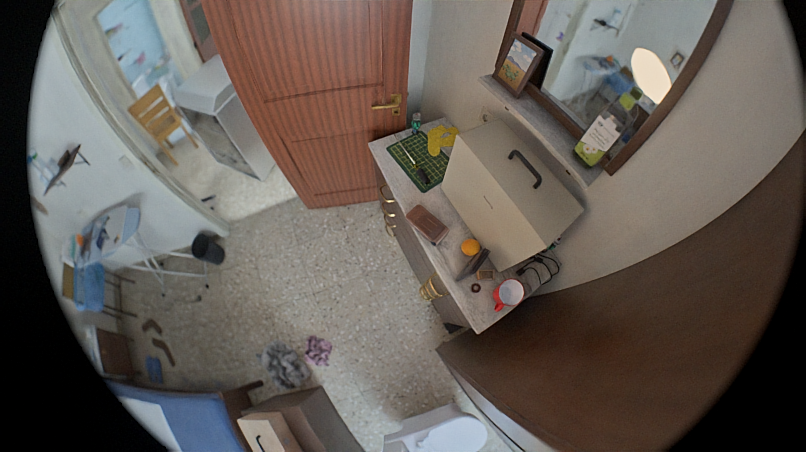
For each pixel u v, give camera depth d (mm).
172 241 1088
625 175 479
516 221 583
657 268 332
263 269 1332
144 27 1754
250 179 1808
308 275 1374
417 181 992
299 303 1230
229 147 1455
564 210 564
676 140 318
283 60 774
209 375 635
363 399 848
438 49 1131
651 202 408
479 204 737
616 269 536
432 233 808
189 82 1214
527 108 668
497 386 370
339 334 1138
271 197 1728
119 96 1036
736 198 162
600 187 568
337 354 1042
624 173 481
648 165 405
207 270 1194
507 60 691
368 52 862
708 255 177
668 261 307
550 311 667
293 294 1263
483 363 565
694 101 253
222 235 1386
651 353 139
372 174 1524
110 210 551
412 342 1156
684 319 131
